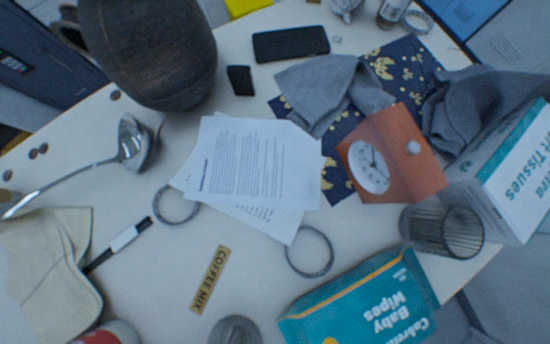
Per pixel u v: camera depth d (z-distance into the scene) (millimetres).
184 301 216
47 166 255
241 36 302
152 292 218
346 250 229
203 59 200
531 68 837
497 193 172
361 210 239
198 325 210
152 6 136
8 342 198
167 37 154
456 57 295
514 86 193
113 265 225
